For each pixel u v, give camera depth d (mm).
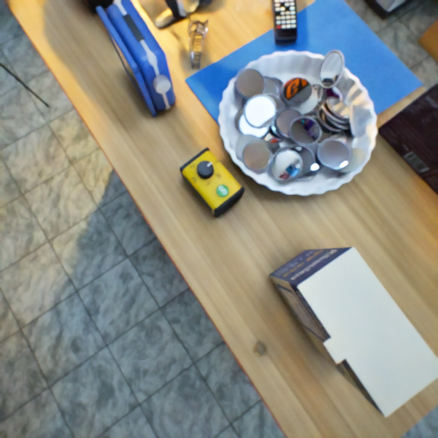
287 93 432
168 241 410
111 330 1236
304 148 400
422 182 430
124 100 458
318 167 403
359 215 418
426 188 428
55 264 1296
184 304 1260
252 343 381
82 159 1405
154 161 436
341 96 440
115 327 1238
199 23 441
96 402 1177
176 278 1284
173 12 440
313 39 480
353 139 433
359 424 361
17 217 1342
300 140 408
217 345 1224
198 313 1252
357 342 248
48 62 473
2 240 1319
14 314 1249
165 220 416
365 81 463
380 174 432
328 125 411
